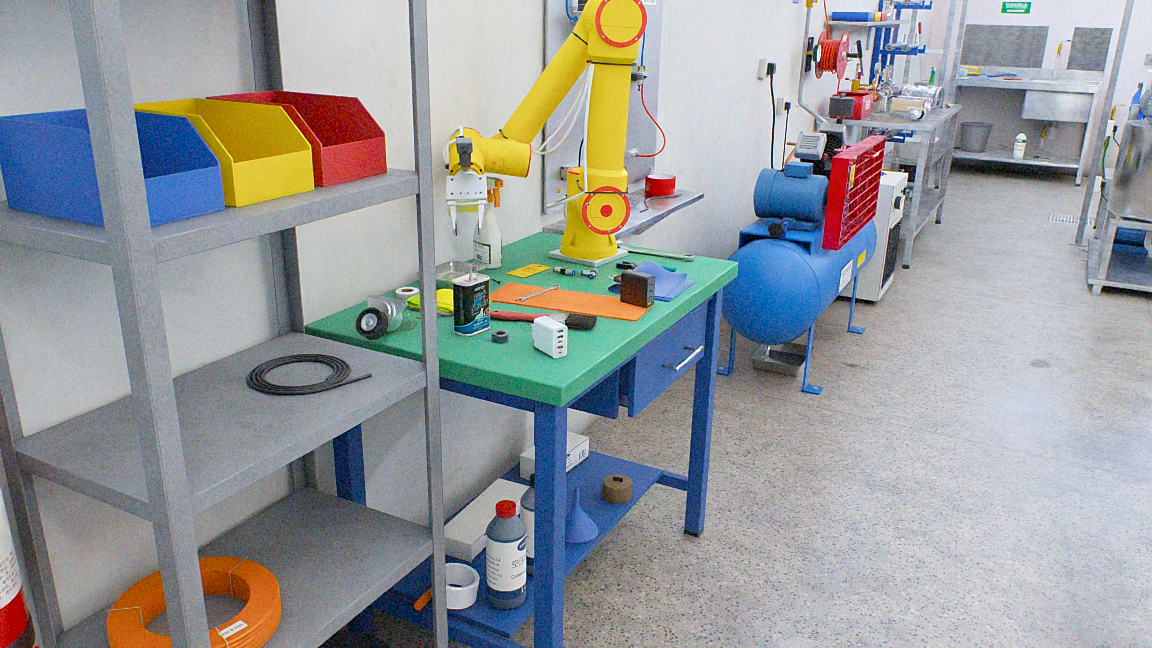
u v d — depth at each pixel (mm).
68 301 1392
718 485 2847
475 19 2185
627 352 1788
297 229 1790
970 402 3488
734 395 3504
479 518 2212
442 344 1738
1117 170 4813
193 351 1619
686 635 2168
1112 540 2596
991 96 8484
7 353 1323
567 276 2184
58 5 1298
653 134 3200
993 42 8345
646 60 3038
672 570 2415
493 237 2198
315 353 1681
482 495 2315
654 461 2987
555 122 2574
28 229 1127
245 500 1797
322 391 1520
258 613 1441
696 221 3809
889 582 2385
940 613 2267
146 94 1446
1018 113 8419
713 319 2343
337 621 1516
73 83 1338
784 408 3401
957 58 7249
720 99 3801
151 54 1441
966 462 3025
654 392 2088
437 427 1672
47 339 1373
